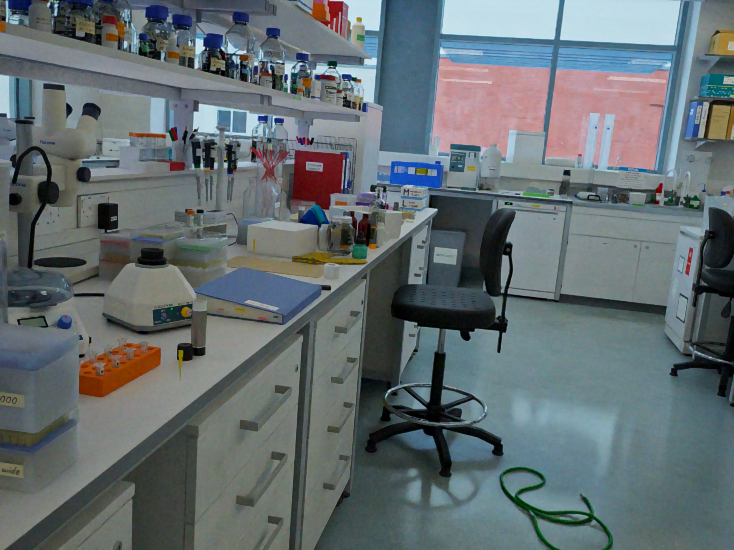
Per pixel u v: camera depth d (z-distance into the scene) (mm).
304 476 1824
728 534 2451
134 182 2160
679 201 6323
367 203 3563
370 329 3525
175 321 1297
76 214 1889
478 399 3044
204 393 1015
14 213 1650
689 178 5898
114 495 867
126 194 2125
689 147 6255
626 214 5767
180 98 2472
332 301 1873
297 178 3621
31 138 1482
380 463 2775
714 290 4078
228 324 1373
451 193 6058
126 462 813
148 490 1125
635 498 2657
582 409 3543
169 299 1286
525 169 6530
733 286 3878
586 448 3075
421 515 2413
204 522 1159
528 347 4581
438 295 2935
